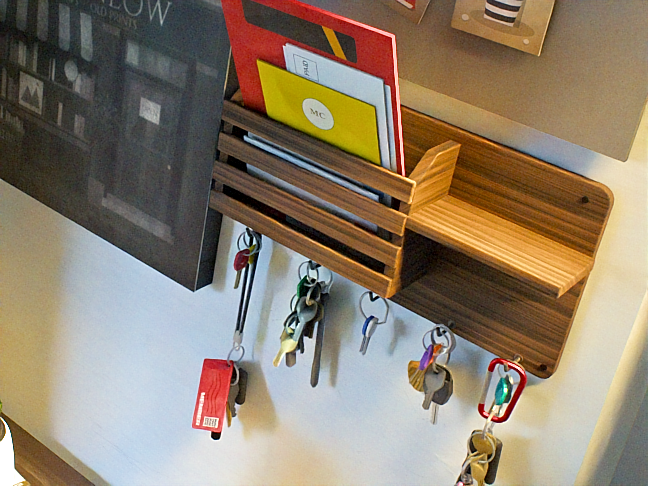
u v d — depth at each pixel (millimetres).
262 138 1038
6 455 1038
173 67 1158
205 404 1233
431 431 1093
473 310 1006
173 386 1352
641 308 915
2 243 1527
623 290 914
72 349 1479
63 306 1467
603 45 855
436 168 945
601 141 877
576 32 867
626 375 989
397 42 984
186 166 1184
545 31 880
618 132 866
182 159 1185
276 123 1005
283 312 1190
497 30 908
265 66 962
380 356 1112
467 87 947
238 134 1064
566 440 989
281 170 1015
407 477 1130
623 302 916
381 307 1095
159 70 1173
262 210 1090
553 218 926
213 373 1240
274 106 998
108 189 1284
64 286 1454
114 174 1270
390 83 861
